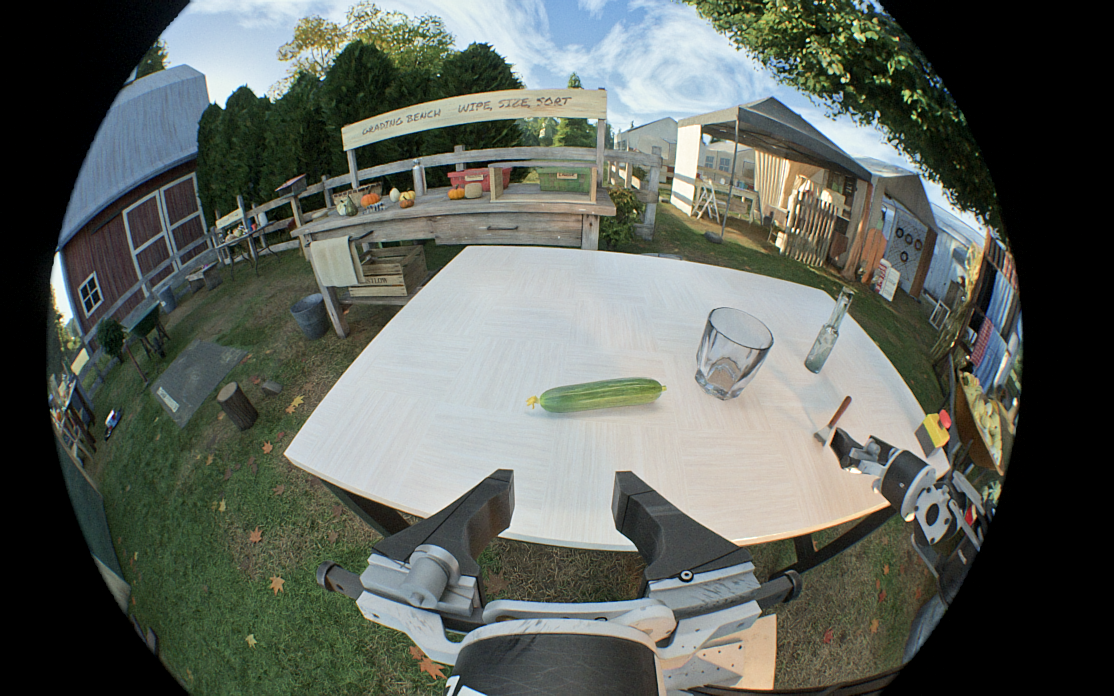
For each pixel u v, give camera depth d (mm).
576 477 281
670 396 364
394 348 455
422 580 64
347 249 1262
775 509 219
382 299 1686
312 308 1687
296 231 1290
